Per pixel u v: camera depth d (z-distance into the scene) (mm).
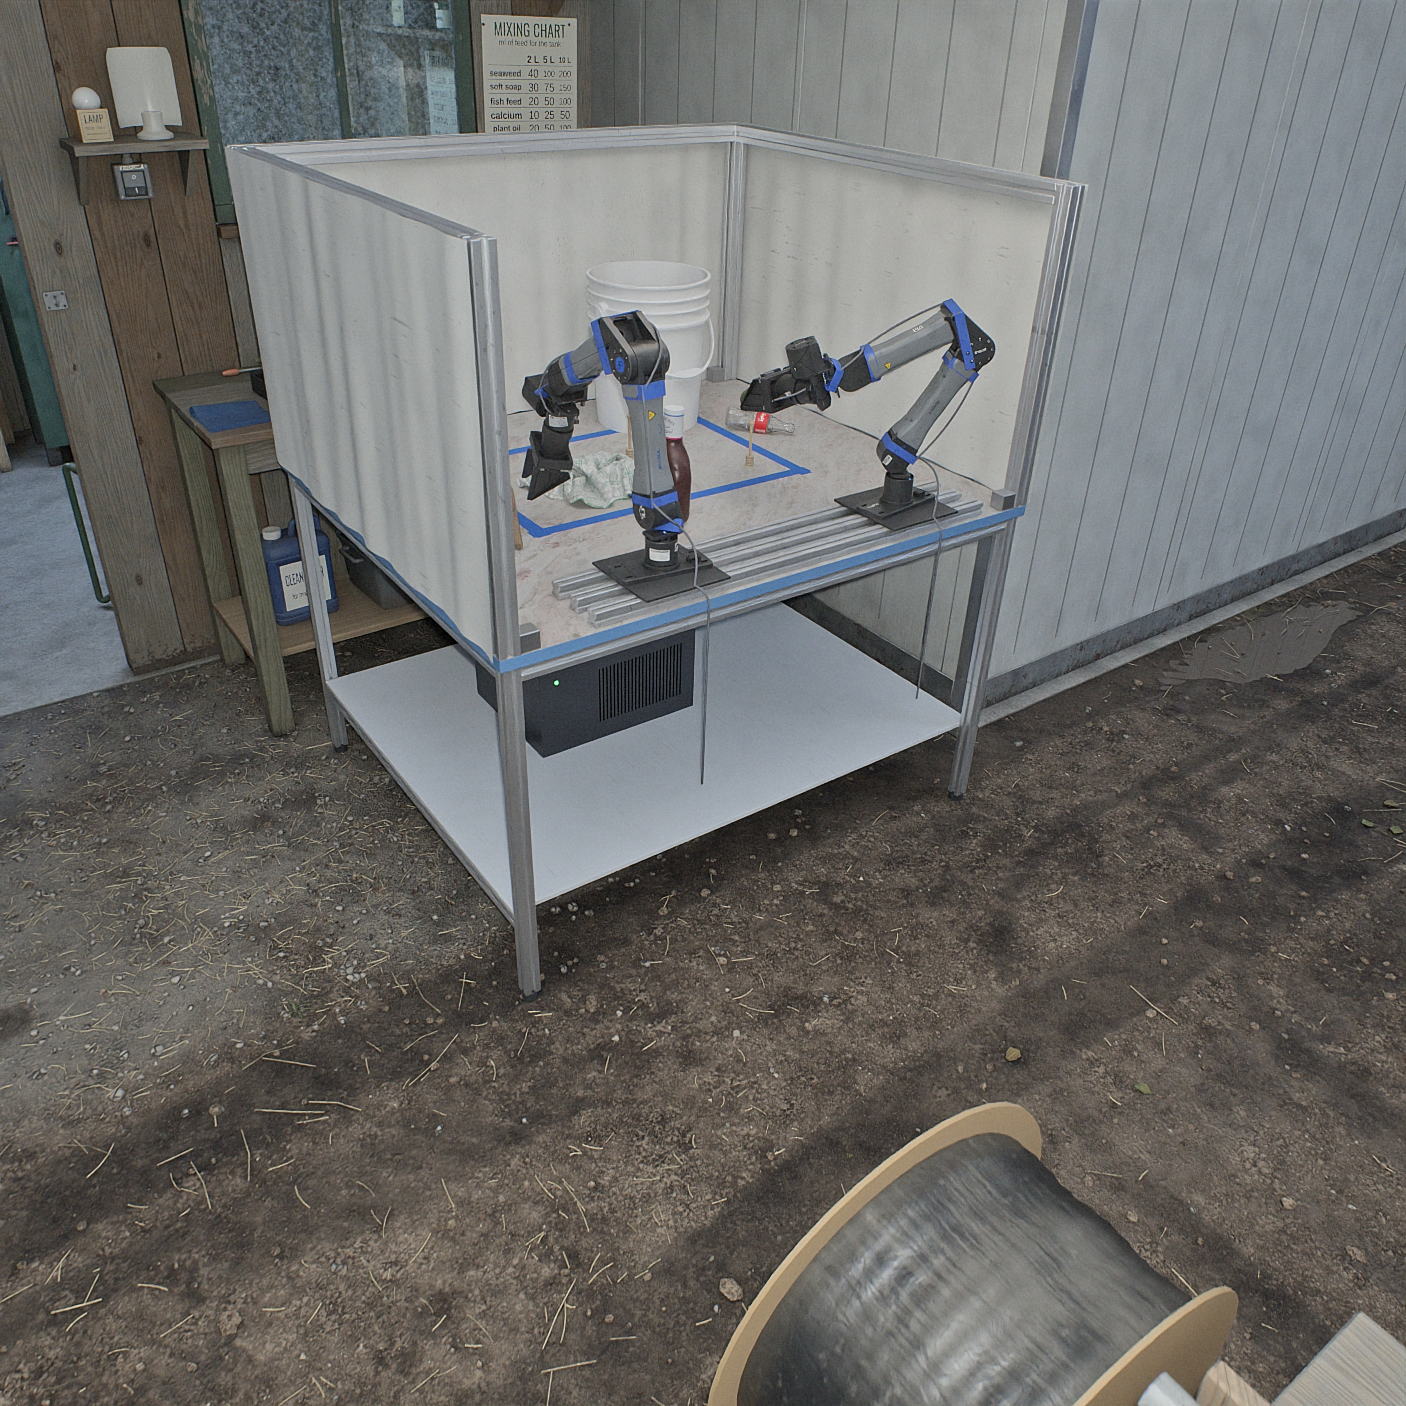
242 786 2966
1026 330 2454
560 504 2500
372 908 2599
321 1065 2223
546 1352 1771
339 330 2083
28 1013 2304
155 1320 1788
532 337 2935
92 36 2640
